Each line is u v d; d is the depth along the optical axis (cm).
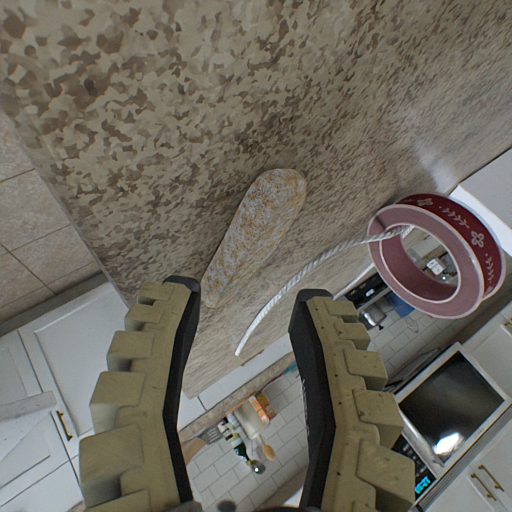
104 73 7.1
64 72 6.6
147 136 9.0
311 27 9.4
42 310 170.2
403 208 27.0
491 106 25.5
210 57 8.3
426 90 16.8
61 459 134.1
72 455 135.0
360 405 8.9
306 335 11.4
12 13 5.5
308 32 9.5
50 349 153.5
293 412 206.0
